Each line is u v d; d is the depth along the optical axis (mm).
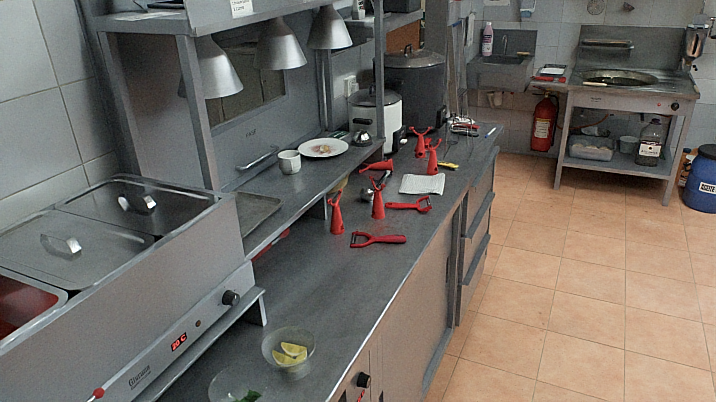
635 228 3240
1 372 663
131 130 1160
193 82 1013
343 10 2134
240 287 1108
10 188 1008
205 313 1012
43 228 960
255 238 1346
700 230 3186
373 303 1271
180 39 978
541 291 2708
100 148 1182
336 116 2241
